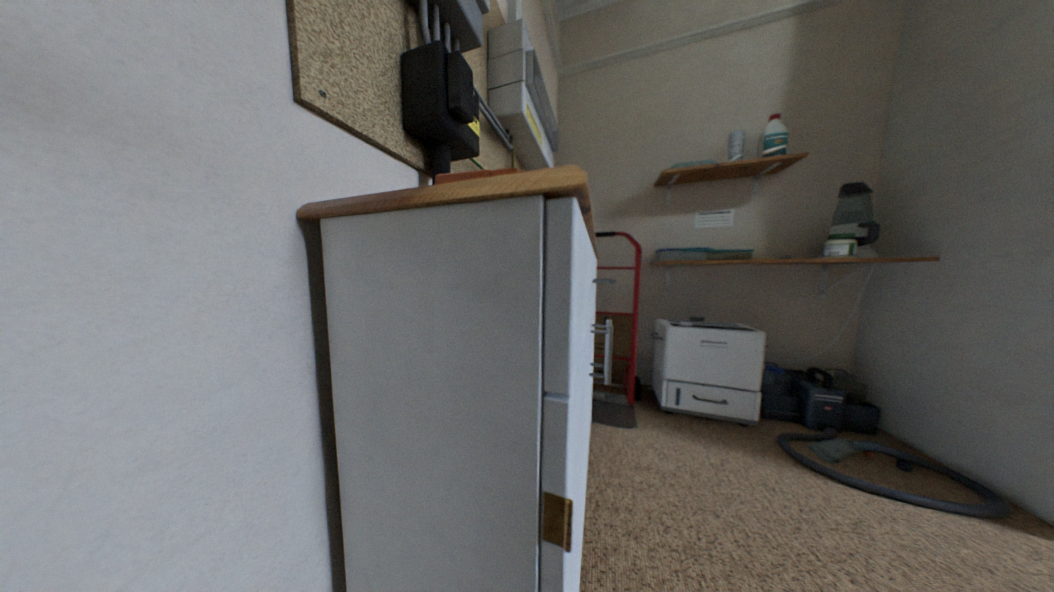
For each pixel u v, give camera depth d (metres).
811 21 1.074
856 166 1.068
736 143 1.119
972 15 0.796
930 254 0.875
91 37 0.140
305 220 0.244
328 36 0.247
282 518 0.235
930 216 0.879
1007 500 0.693
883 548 0.573
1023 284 0.681
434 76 0.316
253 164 0.207
